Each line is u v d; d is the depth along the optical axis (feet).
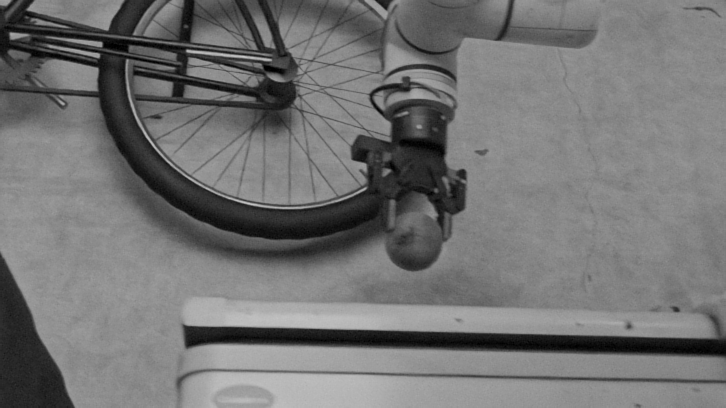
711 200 5.723
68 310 4.904
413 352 2.256
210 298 2.317
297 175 5.544
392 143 3.753
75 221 5.221
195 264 5.133
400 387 2.213
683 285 5.348
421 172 3.718
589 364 2.282
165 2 5.548
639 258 5.427
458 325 2.301
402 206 5.485
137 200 5.339
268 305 2.301
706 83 6.298
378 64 6.121
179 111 5.741
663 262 5.426
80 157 5.475
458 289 5.195
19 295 2.514
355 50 6.175
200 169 5.504
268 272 5.146
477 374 2.240
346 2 6.428
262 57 5.223
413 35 3.676
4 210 5.219
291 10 6.334
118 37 5.159
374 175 3.610
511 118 5.957
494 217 5.500
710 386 2.289
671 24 6.602
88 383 4.684
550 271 5.319
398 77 3.780
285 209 4.981
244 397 2.161
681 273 5.394
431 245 3.544
